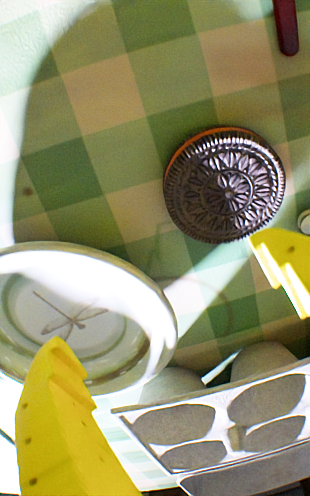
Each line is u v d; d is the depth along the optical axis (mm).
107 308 164
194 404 199
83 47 125
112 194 150
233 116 141
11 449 235
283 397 191
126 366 173
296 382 189
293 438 206
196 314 182
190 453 215
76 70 128
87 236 156
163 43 127
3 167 140
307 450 273
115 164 144
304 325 197
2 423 219
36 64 125
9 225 151
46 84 129
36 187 145
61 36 122
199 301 178
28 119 133
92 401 72
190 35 127
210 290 176
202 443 220
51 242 132
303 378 184
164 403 162
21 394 65
